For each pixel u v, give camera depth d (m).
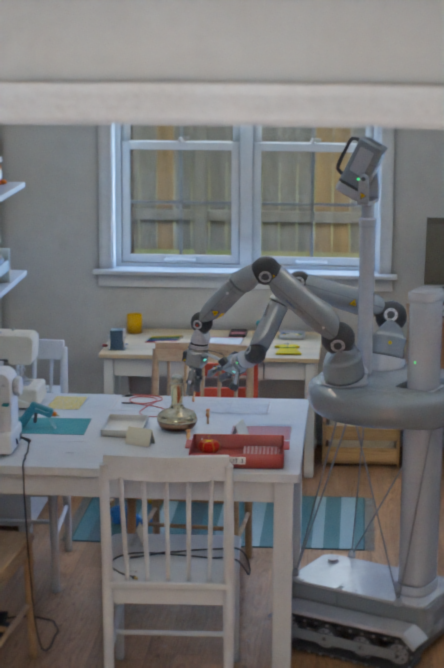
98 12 2.440
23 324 7.674
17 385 4.989
